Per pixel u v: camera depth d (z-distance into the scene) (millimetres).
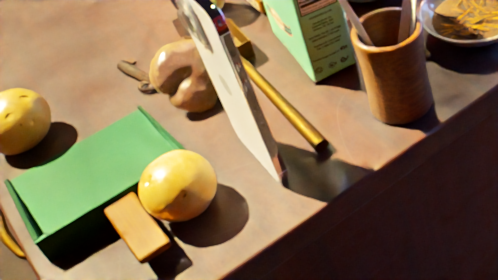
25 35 688
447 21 597
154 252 456
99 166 542
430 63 583
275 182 509
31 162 556
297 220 482
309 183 504
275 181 510
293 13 539
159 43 651
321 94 572
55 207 517
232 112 508
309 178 508
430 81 567
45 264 481
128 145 555
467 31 582
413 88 517
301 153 527
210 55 463
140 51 646
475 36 580
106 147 556
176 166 470
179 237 484
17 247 622
